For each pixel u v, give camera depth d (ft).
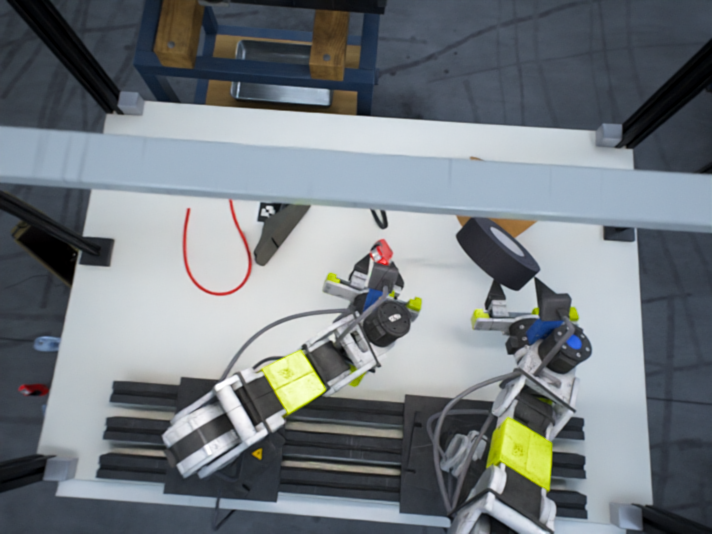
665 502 5.288
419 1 6.656
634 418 3.219
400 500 2.975
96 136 1.146
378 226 3.511
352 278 2.746
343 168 1.126
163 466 3.042
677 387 5.544
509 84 6.380
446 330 3.348
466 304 3.386
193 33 4.055
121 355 3.321
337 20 4.012
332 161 1.130
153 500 3.133
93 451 3.190
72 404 3.254
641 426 3.208
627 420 3.216
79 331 3.358
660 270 5.836
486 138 3.656
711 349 5.634
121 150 1.138
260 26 6.584
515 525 1.841
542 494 1.978
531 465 2.056
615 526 3.090
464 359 3.305
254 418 1.935
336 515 3.108
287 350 3.323
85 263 3.421
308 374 2.226
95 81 3.304
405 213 3.532
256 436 1.885
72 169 1.128
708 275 5.820
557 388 2.345
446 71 6.426
